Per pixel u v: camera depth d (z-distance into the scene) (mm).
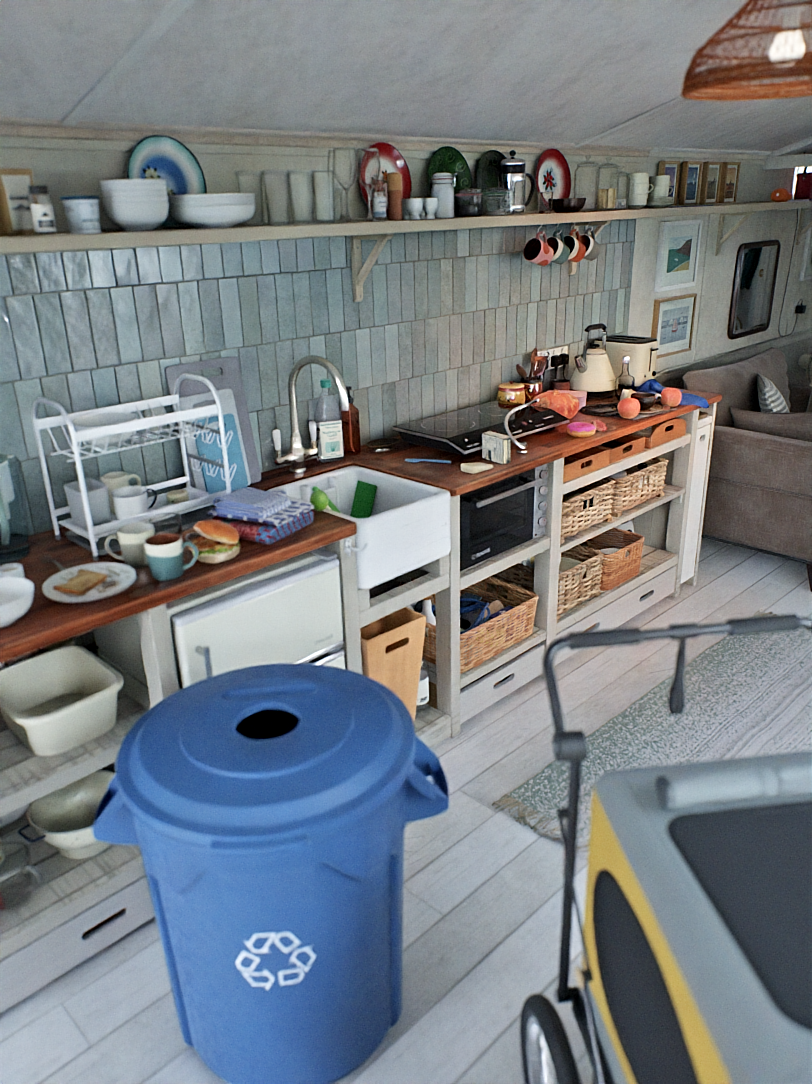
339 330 2813
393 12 1853
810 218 5186
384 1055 1808
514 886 2240
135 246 2036
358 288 2801
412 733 1673
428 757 1809
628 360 3511
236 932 1539
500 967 2005
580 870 2289
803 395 4670
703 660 3295
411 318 3032
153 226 2088
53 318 2153
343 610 2344
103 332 2252
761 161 4553
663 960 1145
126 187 2003
